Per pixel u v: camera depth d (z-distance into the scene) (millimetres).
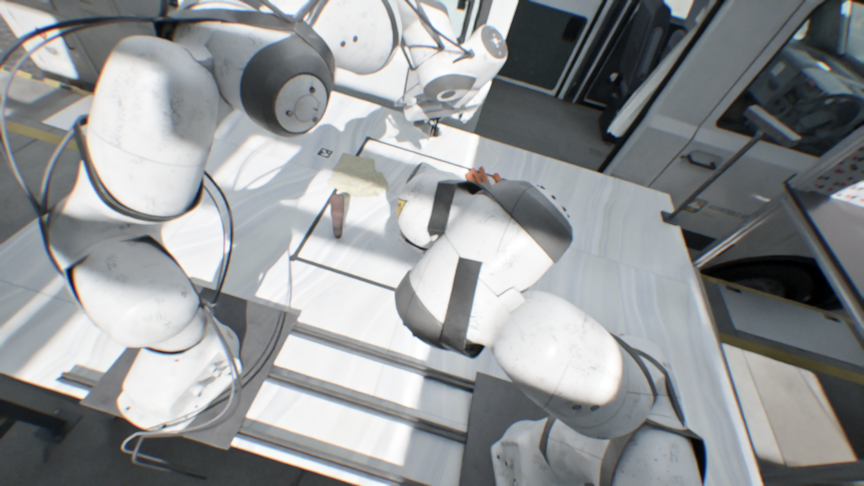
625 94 3004
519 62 3440
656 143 1872
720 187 1977
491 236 339
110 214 387
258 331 785
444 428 739
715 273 2528
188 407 665
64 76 2451
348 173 1148
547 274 1077
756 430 1747
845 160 1491
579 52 3224
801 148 1764
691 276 1188
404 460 708
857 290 1235
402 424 746
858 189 1565
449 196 388
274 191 1079
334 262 963
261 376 730
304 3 390
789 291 2473
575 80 3352
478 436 736
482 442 730
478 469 699
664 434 412
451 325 349
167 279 433
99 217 417
